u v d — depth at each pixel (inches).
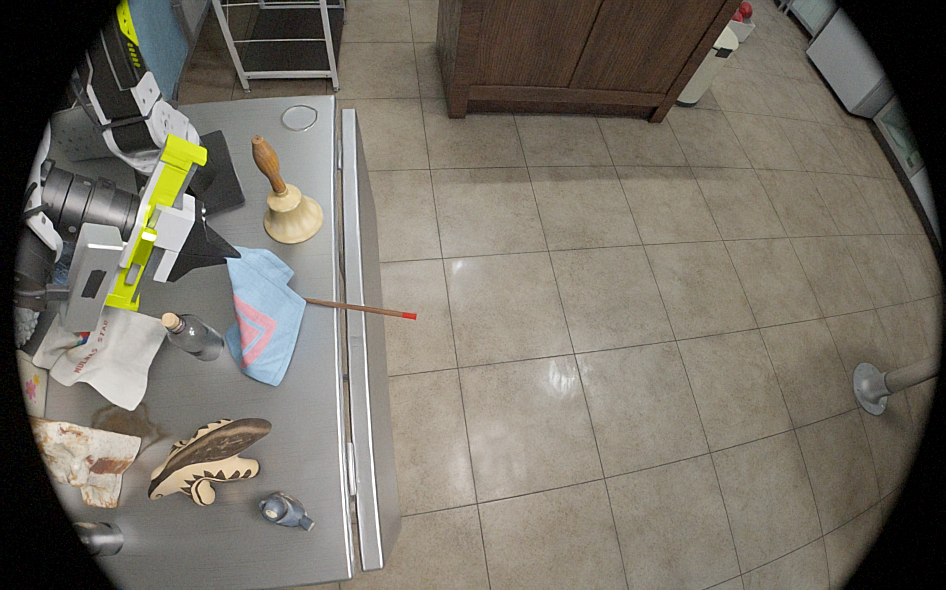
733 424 52.63
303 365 19.12
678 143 73.03
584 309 56.12
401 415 46.98
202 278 19.99
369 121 63.81
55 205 10.12
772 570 45.40
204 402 17.72
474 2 48.59
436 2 79.75
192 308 19.31
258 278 16.22
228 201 21.39
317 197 22.88
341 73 67.37
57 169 10.37
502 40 54.74
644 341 55.56
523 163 65.00
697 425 51.84
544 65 59.69
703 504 47.80
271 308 17.33
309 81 65.63
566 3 50.57
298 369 19.01
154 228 12.53
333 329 20.03
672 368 54.57
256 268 15.94
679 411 52.26
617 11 52.06
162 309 19.03
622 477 47.84
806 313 62.22
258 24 65.42
